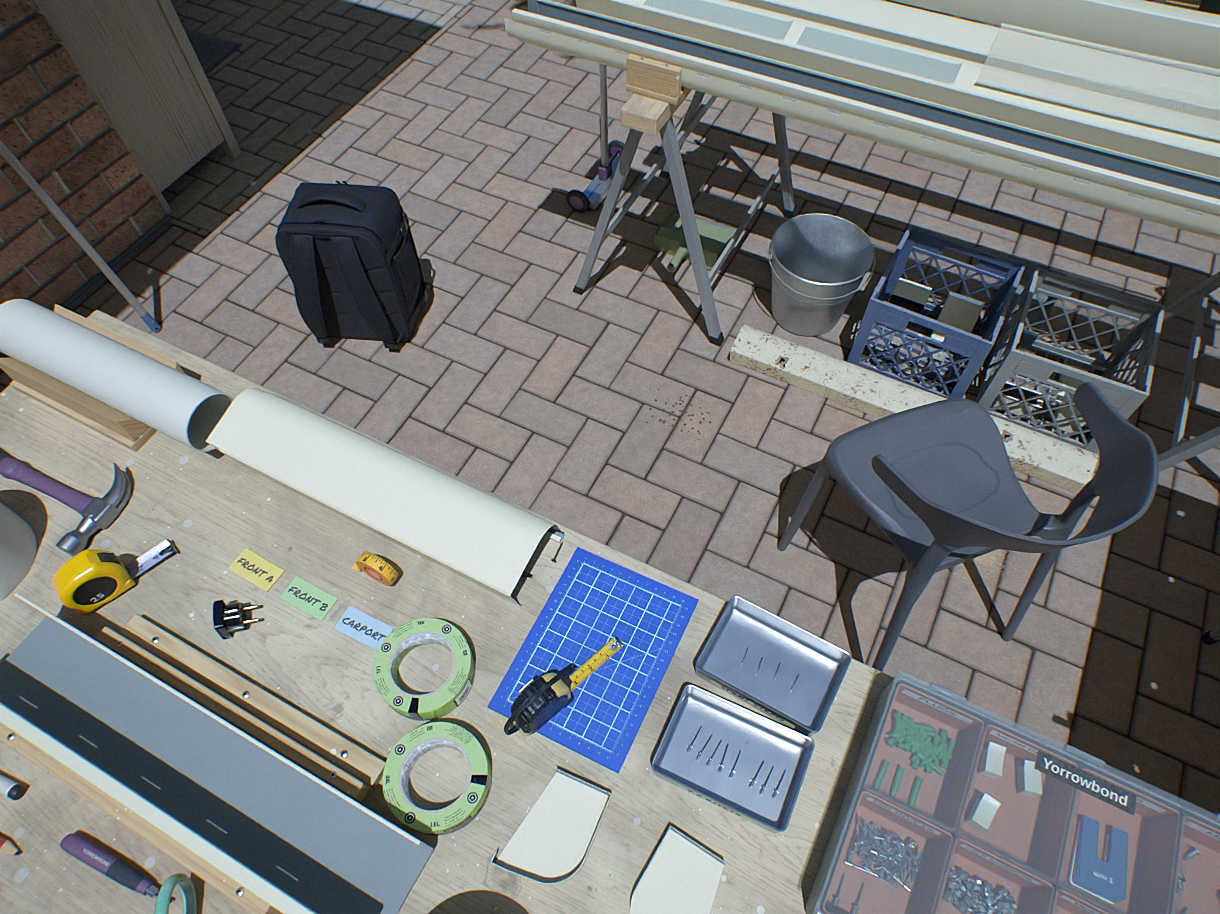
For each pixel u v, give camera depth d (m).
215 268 2.634
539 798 0.916
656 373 2.367
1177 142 1.615
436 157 2.915
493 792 0.922
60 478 1.162
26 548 1.078
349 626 1.031
